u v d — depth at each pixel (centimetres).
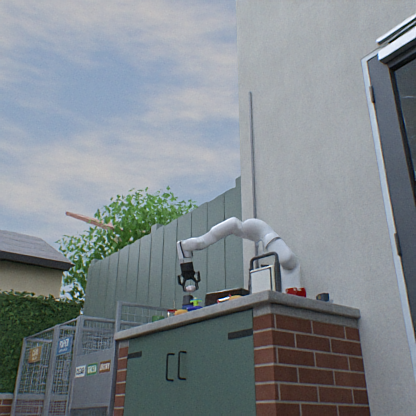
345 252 238.1
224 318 213.5
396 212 221.5
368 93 253.0
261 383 185.3
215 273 322.4
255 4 366.9
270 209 291.9
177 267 363.3
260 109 326.8
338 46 280.4
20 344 444.5
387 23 254.8
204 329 223.3
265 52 339.5
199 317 223.7
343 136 259.0
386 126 238.6
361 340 218.6
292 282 240.3
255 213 301.0
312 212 263.0
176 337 240.1
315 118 280.3
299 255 262.7
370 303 219.6
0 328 441.1
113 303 434.9
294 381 186.3
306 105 289.7
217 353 211.3
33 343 453.8
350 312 218.1
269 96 322.3
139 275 409.3
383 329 211.3
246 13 374.3
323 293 222.1
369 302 220.2
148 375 252.1
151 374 250.0
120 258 448.3
